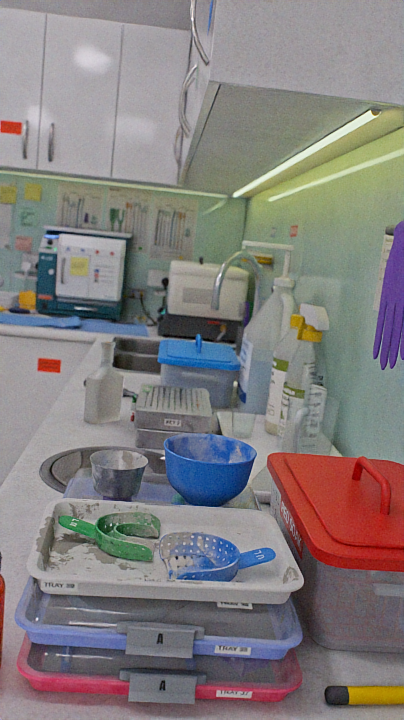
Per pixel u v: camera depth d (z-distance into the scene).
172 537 0.621
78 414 1.349
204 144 1.499
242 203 3.030
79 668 0.559
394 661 0.624
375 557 0.597
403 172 1.048
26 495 0.918
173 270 2.470
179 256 3.059
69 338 2.417
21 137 2.616
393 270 0.863
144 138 2.643
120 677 0.521
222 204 3.026
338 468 0.825
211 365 1.484
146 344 2.398
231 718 0.526
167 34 2.573
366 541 0.619
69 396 1.486
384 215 1.121
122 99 2.610
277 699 0.547
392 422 0.998
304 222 1.755
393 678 0.598
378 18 0.901
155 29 2.567
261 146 1.439
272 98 0.971
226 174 2.087
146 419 1.166
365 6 0.897
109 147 2.642
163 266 3.065
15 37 2.544
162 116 2.631
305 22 0.896
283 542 0.630
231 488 0.727
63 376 2.462
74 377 1.684
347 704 0.553
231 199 3.024
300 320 1.242
